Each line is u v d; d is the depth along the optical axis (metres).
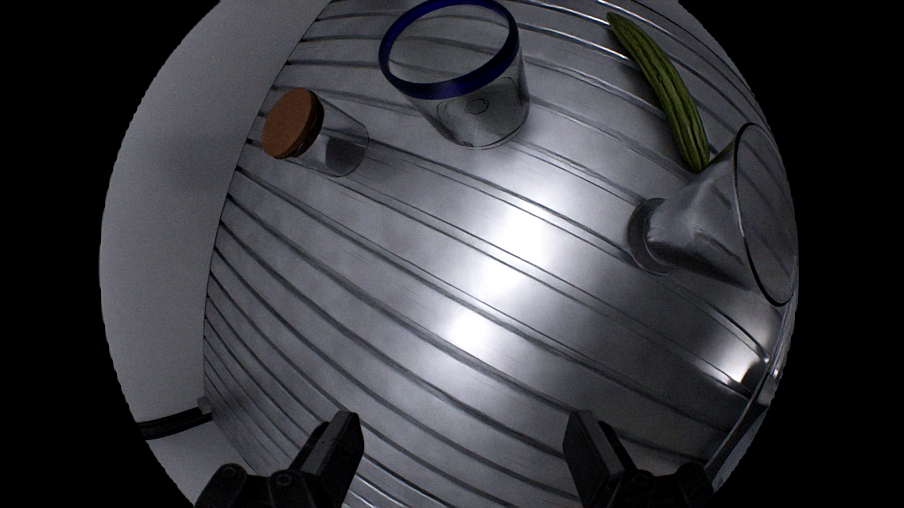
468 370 0.244
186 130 0.234
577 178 0.212
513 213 0.230
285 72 0.318
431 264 0.252
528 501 0.227
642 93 0.187
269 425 0.342
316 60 0.300
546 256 0.222
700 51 0.148
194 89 0.208
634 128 0.194
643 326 0.208
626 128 0.196
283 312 0.312
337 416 0.091
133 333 0.227
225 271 0.357
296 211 0.301
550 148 0.218
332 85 0.286
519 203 0.239
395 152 0.274
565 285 0.229
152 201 0.226
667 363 0.190
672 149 0.183
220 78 0.238
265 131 0.202
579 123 0.220
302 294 0.315
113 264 0.167
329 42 0.292
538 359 0.226
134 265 0.219
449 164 0.245
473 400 0.243
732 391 0.160
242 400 0.363
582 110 0.207
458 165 0.242
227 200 0.355
